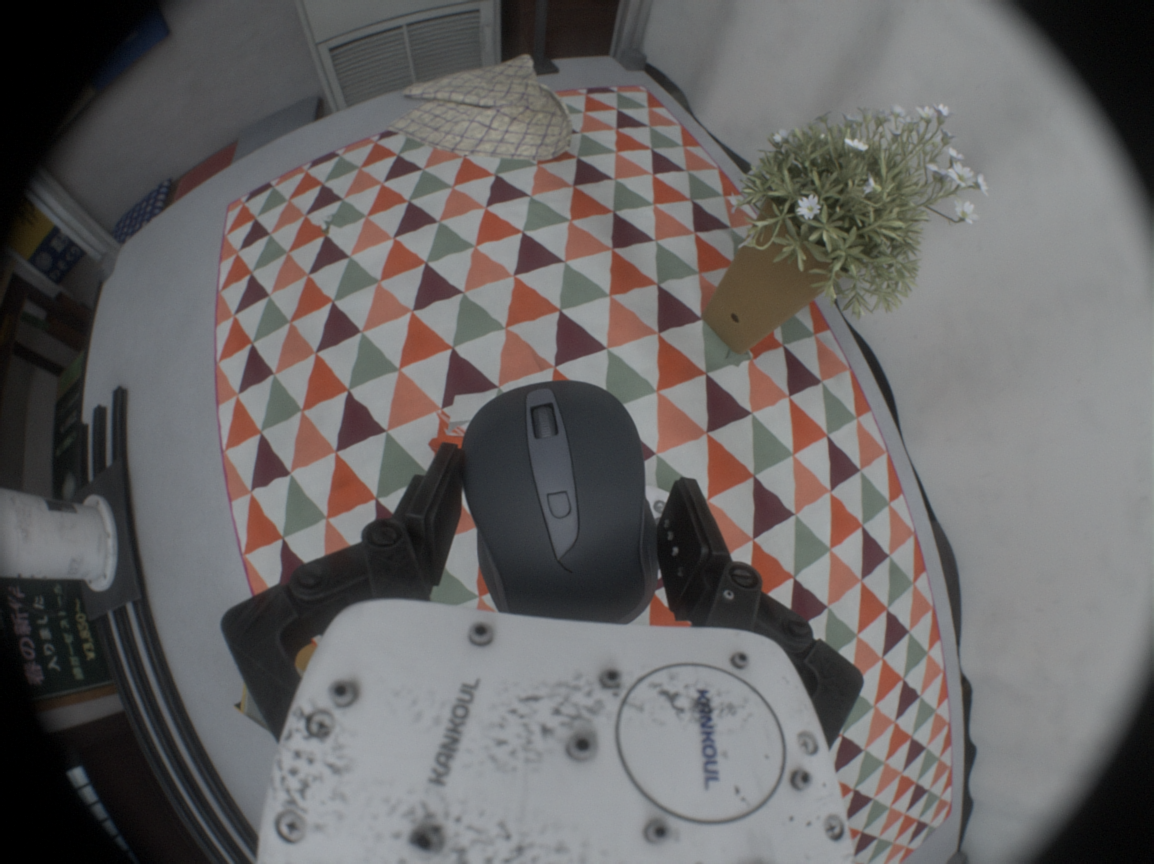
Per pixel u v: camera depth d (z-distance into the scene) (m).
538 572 0.120
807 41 0.279
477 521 0.124
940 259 0.290
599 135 0.477
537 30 0.429
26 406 0.477
